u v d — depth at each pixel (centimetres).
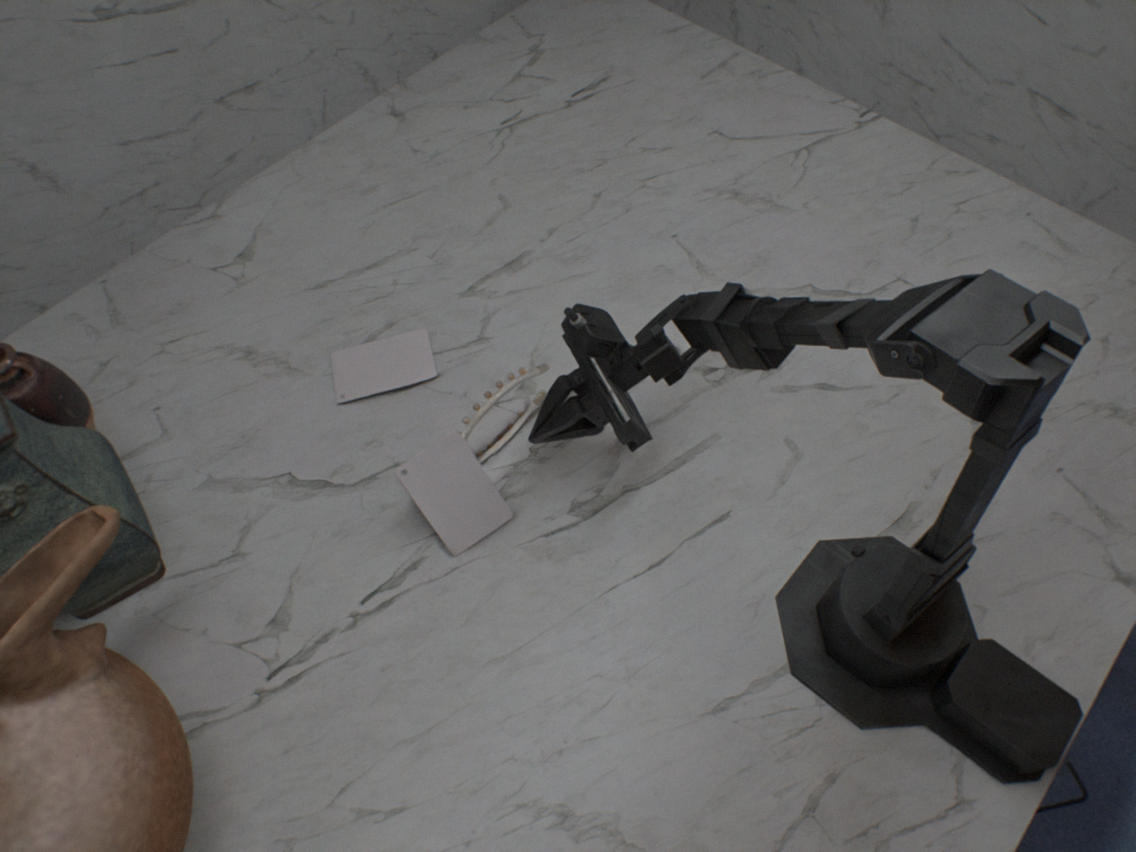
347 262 114.1
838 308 66.0
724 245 116.2
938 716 82.0
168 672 84.7
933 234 117.6
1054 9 104.5
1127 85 104.6
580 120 129.9
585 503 95.1
